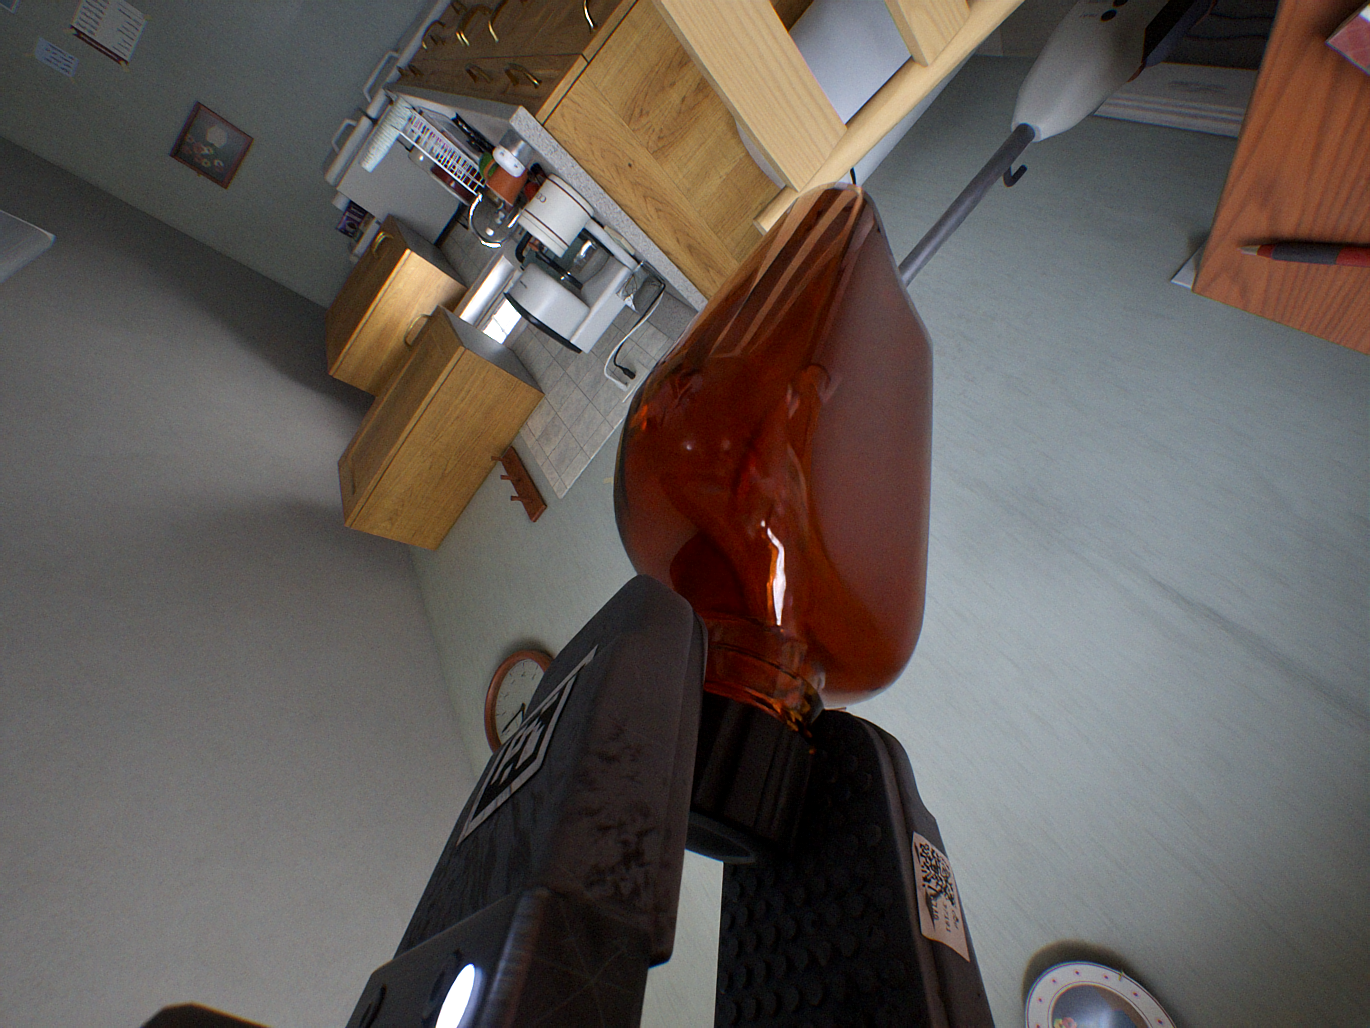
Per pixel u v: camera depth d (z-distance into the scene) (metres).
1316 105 0.216
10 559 0.919
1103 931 0.585
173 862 0.768
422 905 0.055
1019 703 0.717
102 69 2.092
